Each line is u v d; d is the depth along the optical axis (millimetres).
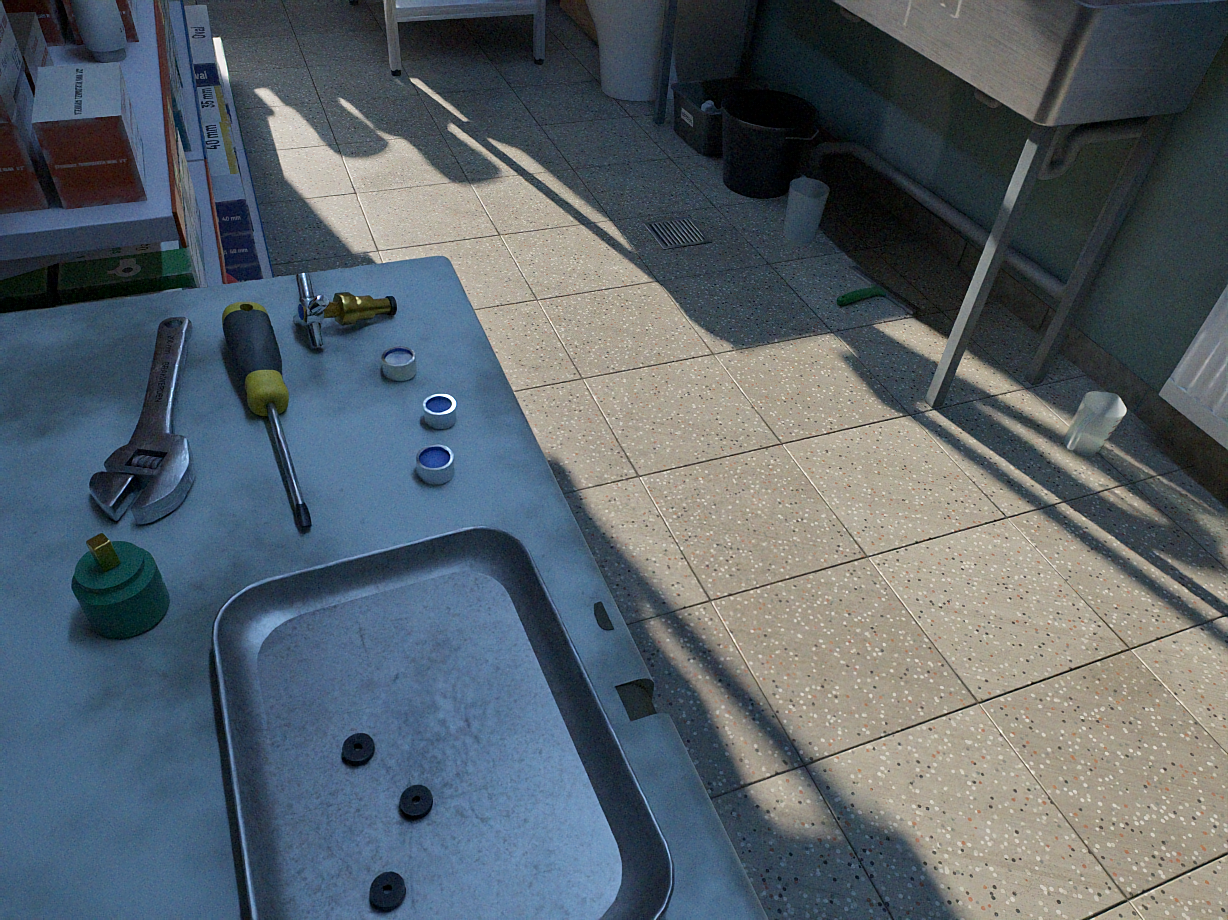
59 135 727
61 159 739
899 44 2567
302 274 656
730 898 398
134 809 410
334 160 2748
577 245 2478
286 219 2475
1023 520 1812
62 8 1063
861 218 2702
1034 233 2256
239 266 1785
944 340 2259
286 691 455
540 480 581
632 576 1639
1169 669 1567
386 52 3420
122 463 547
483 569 520
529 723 451
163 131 885
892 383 2115
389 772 427
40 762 423
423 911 383
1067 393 2132
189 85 1817
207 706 449
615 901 391
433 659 474
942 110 2463
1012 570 1711
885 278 2458
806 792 1357
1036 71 1564
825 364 2152
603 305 2272
